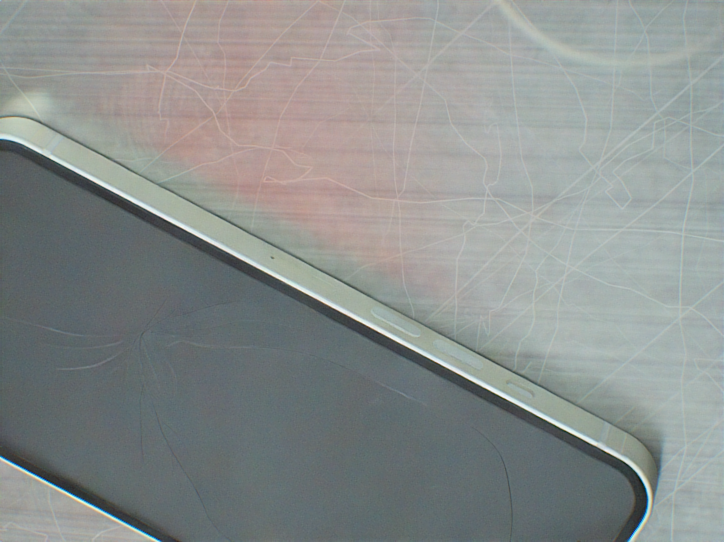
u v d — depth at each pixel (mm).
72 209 403
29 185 403
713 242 381
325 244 402
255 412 415
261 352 408
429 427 407
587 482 404
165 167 403
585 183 382
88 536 455
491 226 391
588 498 406
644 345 395
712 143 371
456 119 382
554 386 405
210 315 407
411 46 377
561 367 402
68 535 456
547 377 404
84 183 400
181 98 394
